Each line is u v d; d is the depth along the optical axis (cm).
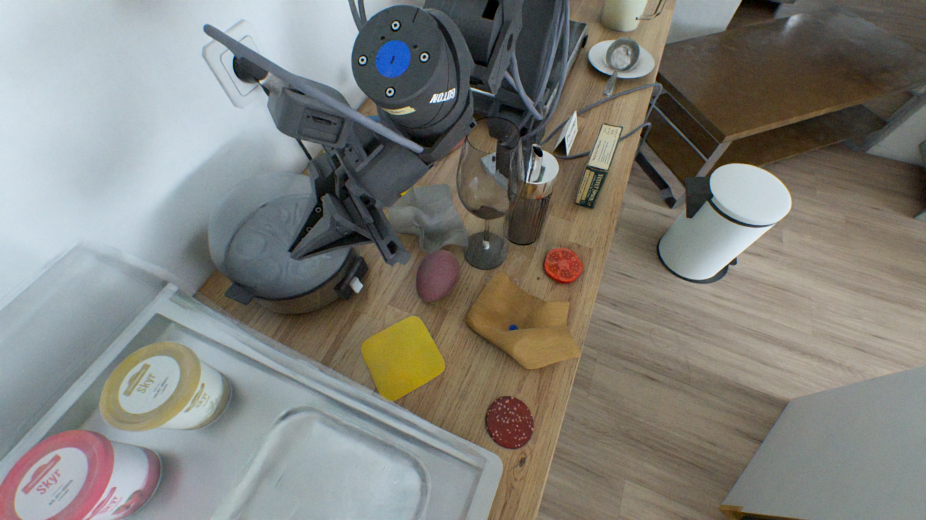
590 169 55.5
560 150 69.5
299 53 57.9
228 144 51.8
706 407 130.8
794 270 159.1
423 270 50.3
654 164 191.4
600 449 124.1
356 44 23.5
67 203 37.4
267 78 22.4
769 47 167.4
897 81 154.4
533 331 45.7
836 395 112.5
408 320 51.8
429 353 49.5
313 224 33.7
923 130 178.9
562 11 42.9
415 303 53.5
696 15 177.8
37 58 32.1
